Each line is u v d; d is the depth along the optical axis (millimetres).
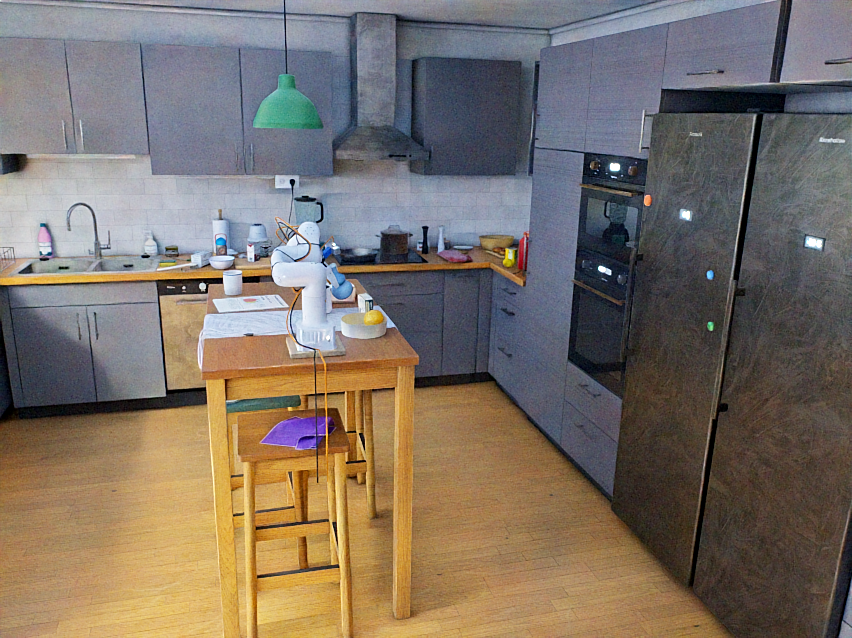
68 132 4082
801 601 2197
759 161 2270
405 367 2371
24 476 3622
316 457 2319
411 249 5085
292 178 4531
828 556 2085
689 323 2661
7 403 4207
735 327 2420
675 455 2792
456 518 3331
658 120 2782
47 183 4431
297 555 3023
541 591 2828
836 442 2035
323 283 2326
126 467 3738
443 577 2900
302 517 2861
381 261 4637
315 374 2238
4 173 4076
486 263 4714
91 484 3559
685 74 2656
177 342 4355
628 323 3003
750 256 2332
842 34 2001
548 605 2747
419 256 4834
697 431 2649
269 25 4531
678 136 2665
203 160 4318
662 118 2756
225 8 4394
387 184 5008
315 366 2237
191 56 4144
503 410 4584
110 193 4544
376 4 4103
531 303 4143
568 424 3759
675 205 2706
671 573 2960
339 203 4954
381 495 3519
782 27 2212
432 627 2614
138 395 4374
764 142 2244
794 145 2127
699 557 2681
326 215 4952
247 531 2351
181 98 4191
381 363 2331
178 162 4283
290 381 2294
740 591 2467
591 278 3434
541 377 4062
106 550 3027
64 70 3992
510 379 4580
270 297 3055
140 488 3532
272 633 2565
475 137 4733
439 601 2756
